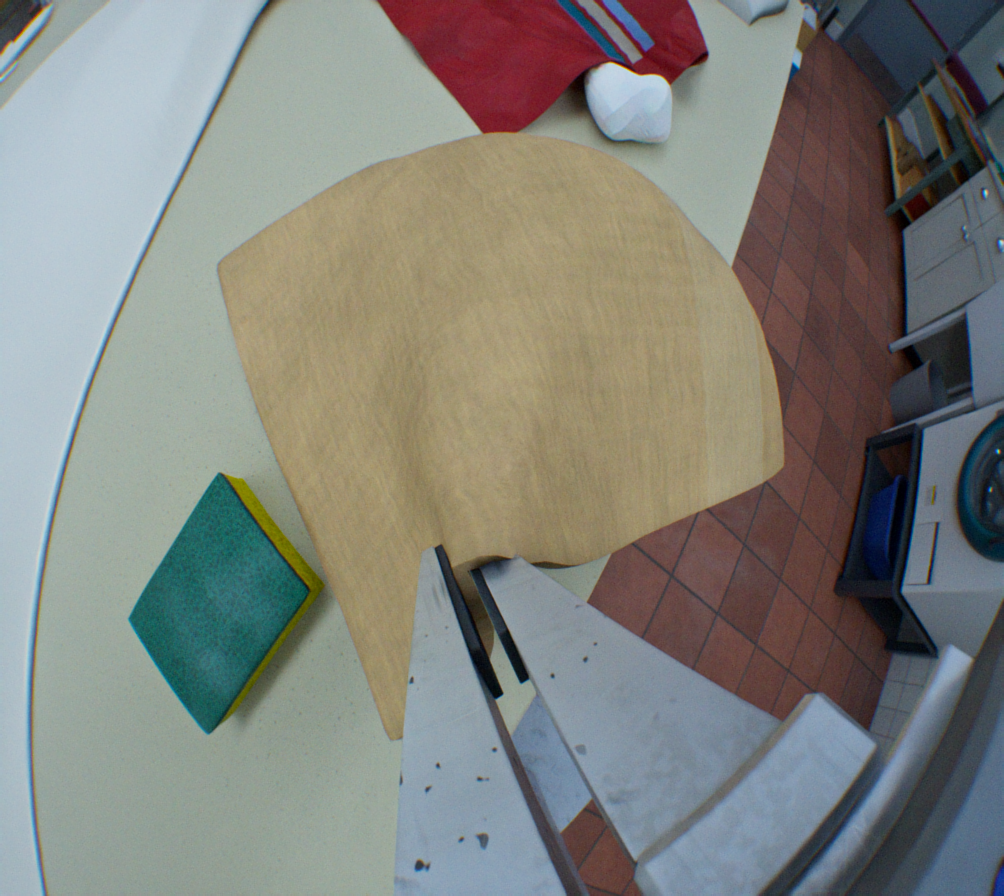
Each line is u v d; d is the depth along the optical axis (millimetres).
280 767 135
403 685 115
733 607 1109
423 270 127
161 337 158
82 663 114
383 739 148
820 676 1129
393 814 141
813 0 2449
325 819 133
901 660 1164
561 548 91
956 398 1404
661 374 137
